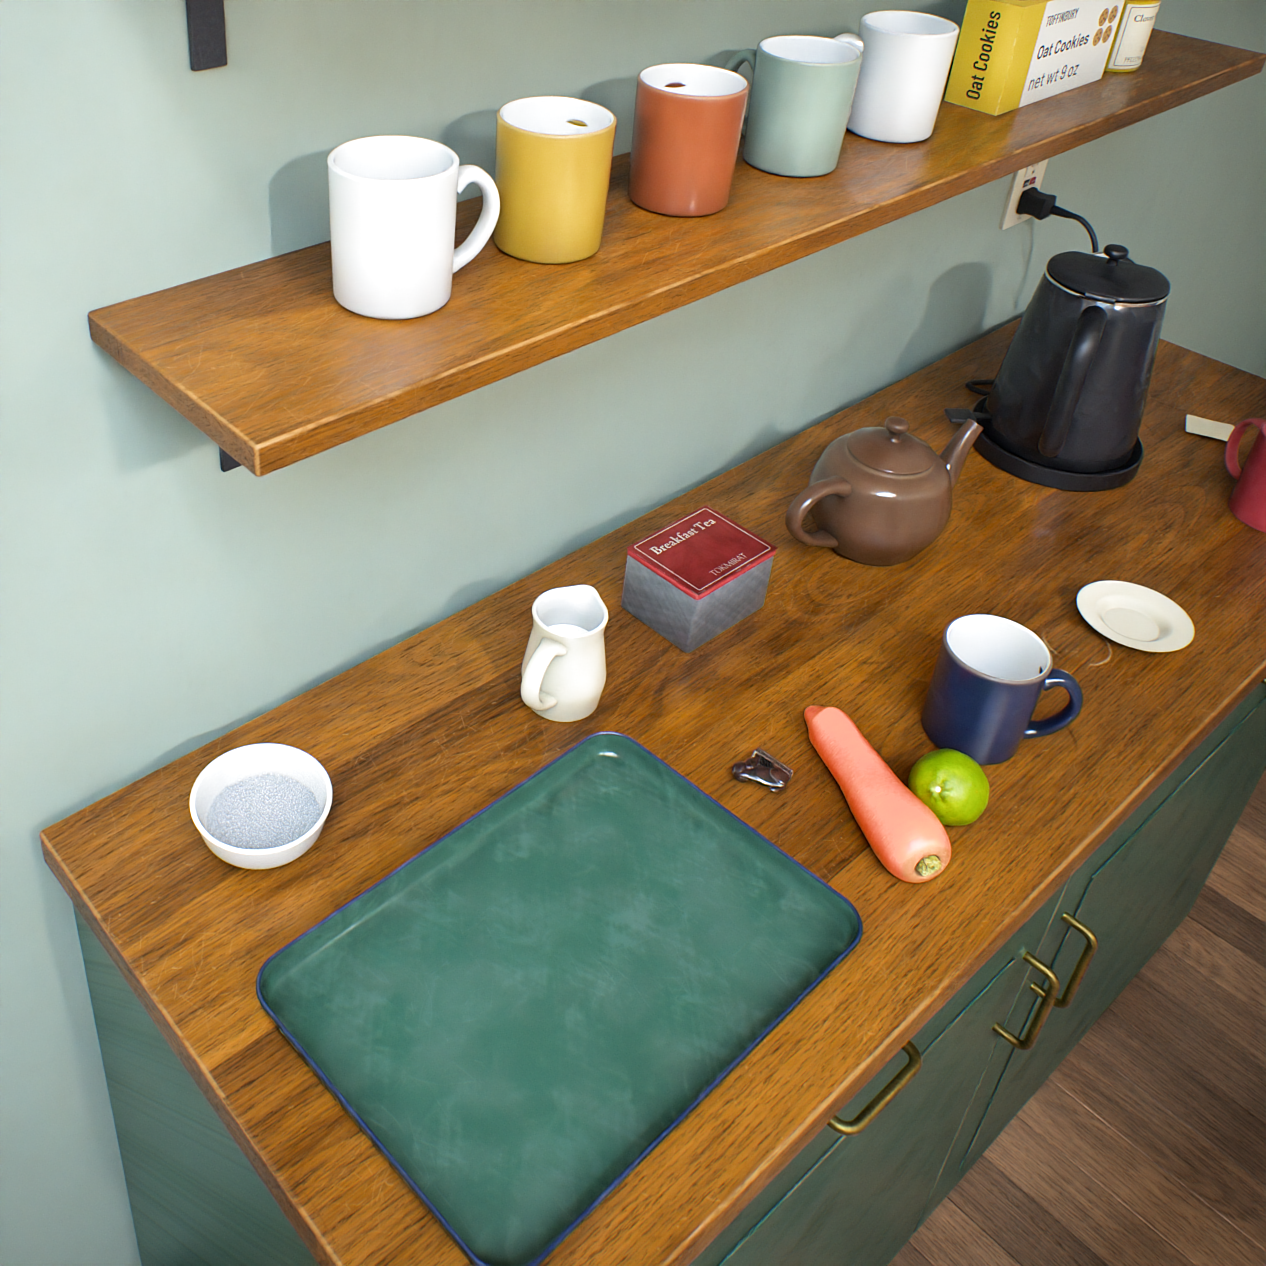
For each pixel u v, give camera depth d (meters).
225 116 0.825
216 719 1.071
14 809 0.968
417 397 0.757
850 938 0.893
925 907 0.927
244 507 0.986
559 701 1.054
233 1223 0.945
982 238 1.605
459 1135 0.777
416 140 0.828
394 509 1.102
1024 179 1.596
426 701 1.090
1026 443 1.392
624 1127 0.784
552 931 0.899
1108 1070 1.775
